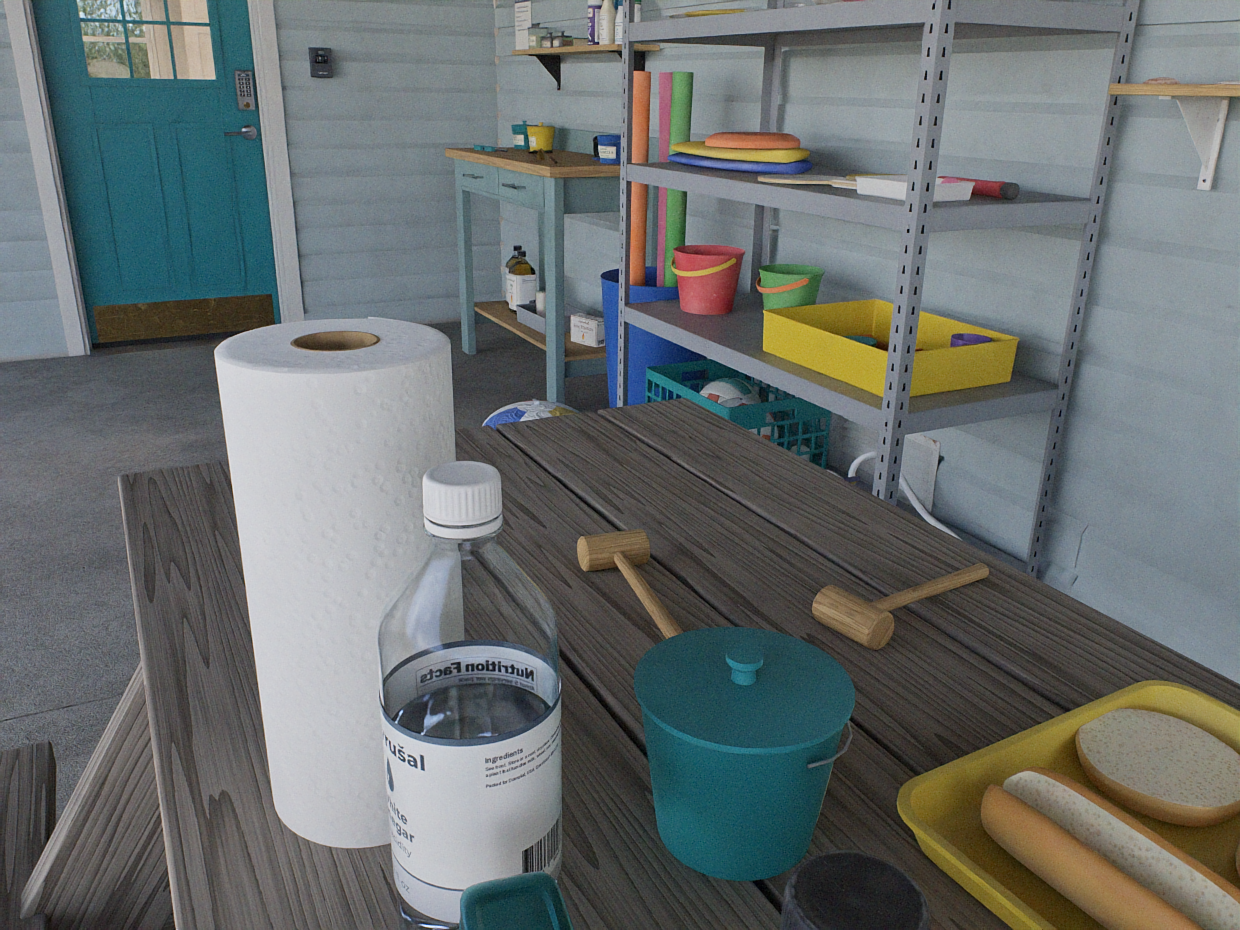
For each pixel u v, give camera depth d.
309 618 0.520
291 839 0.579
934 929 0.524
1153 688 0.689
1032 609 0.851
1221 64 1.849
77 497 2.993
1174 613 2.102
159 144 4.468
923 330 2.463
